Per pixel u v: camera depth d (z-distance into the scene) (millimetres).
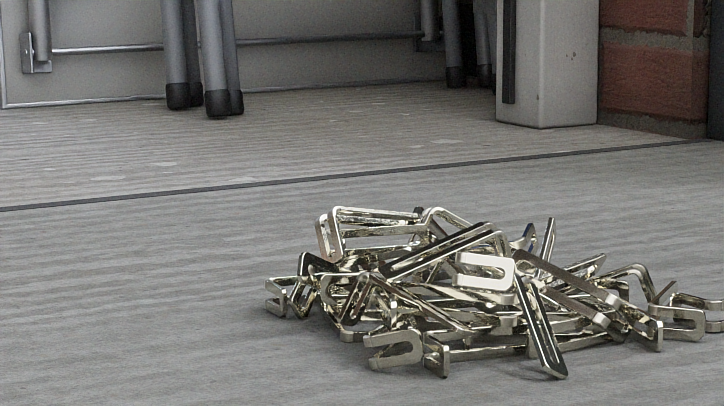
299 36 1837
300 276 777
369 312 779
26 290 887
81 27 1719
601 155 1366
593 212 1112
